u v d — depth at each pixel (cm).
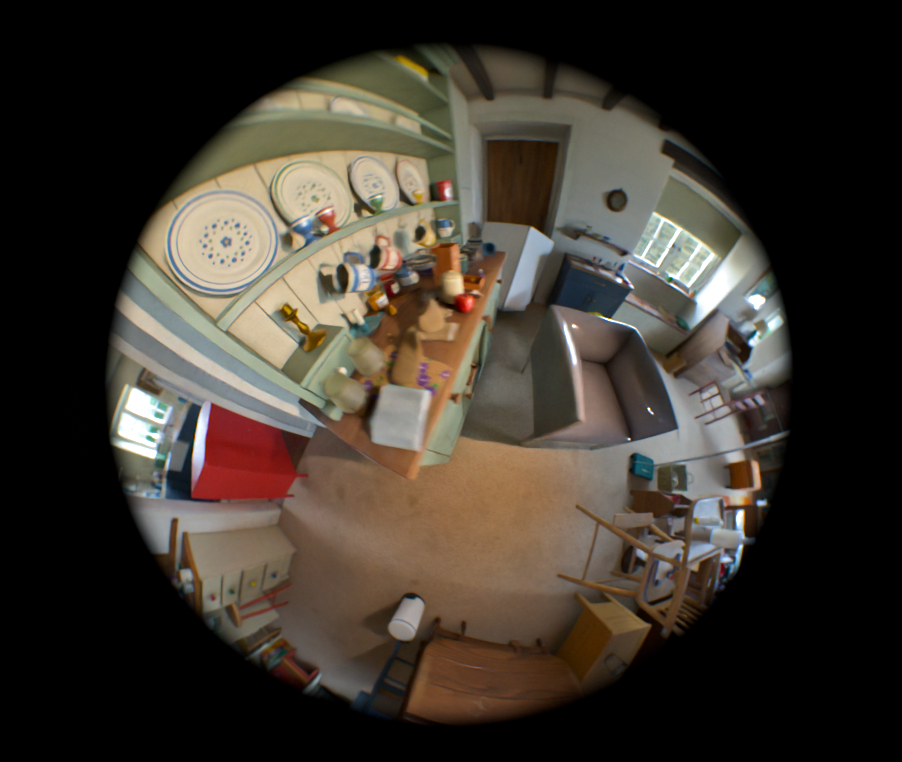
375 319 52.1
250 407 66.2
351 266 28.5
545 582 52.3
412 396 34.1
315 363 29.9
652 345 125.3
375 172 26.6
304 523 82.4
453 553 73.6
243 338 20.0
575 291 116.9
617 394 66.0
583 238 92.2
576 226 86.4
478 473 100.4
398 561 71.4
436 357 41.3
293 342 33.6
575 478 86.7
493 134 48.8
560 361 59.9
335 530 81.9
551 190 84.4
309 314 35.6
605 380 70.9
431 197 57.3
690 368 78.4
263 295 21.3
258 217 10.7
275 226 14.7
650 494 50.5
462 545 76.2
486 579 61.0
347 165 18.8
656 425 40.9
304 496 95.3
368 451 31.0
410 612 41.5
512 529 77.8
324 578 57.6
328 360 33.0
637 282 107.5
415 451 30.4
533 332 157.3
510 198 110.0
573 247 105.0
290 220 16.7
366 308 56.7
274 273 15.0
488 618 42.9
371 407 36.2
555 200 87.7
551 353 69.4
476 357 122.2
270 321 25.4
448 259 47.8
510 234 103.7
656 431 40.9
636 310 110.6
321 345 32.7
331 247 32.2
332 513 89.2
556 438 69.1
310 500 93.8
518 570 61.4
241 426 70.8
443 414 48.0
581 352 75.4
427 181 48.0
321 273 33.7
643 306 103.3
